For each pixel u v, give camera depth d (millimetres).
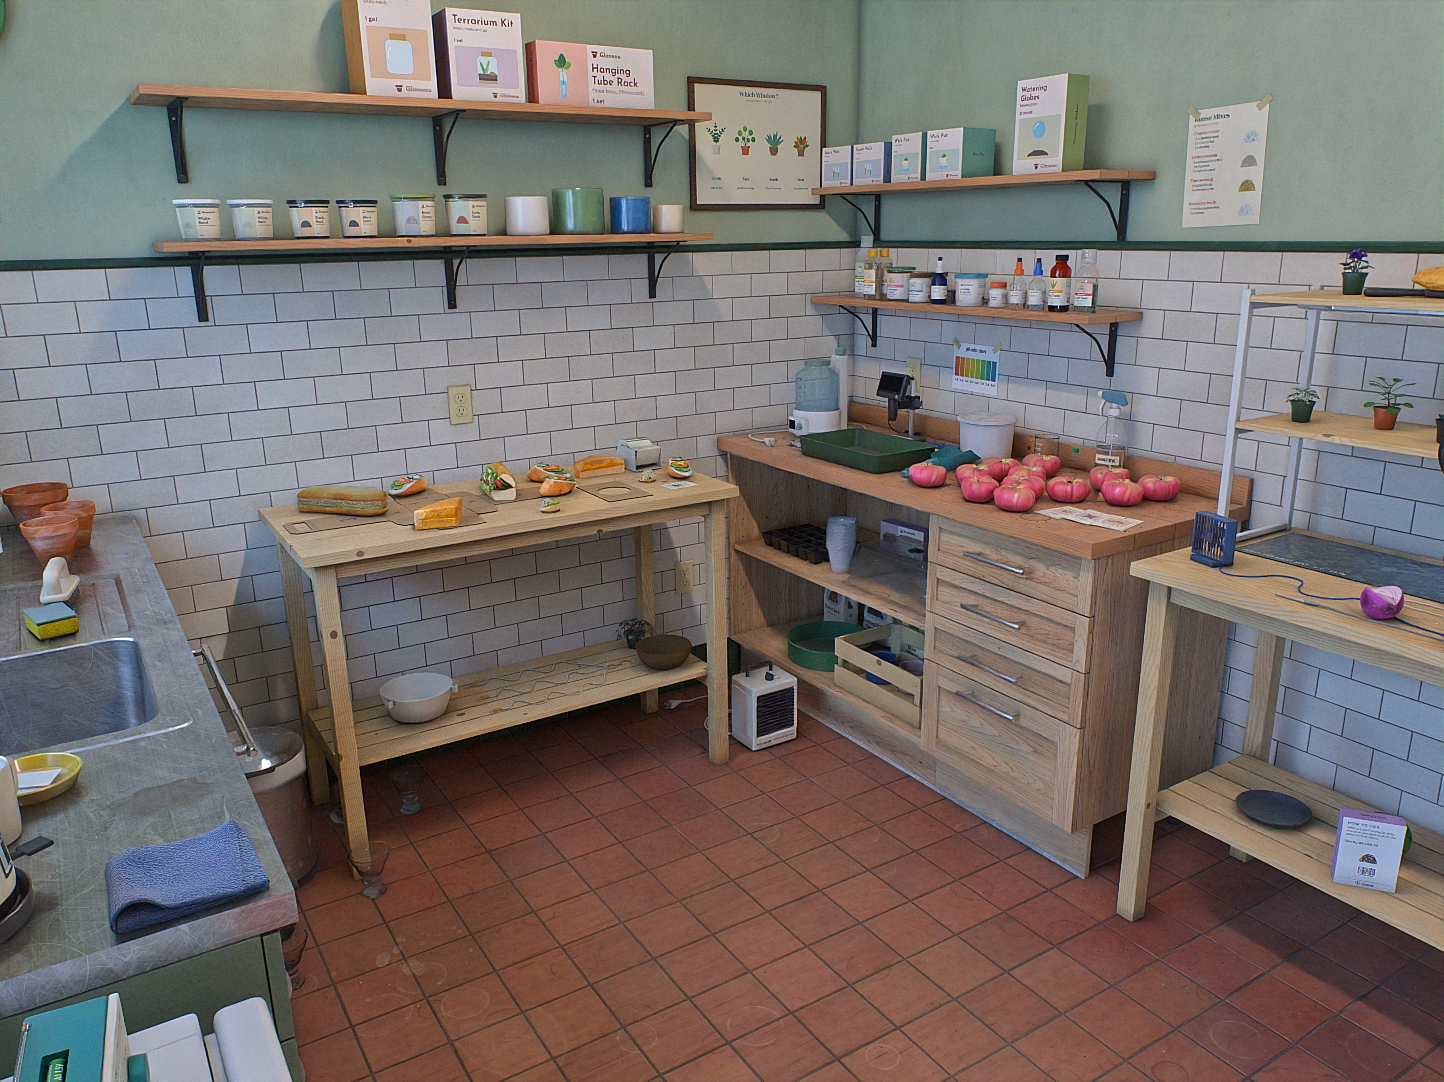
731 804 3098
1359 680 2562
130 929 1113
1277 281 2573
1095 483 2863
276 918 1178
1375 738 2552
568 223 3071
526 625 3483
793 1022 2241
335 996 2339
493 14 2783
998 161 3236
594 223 3088
